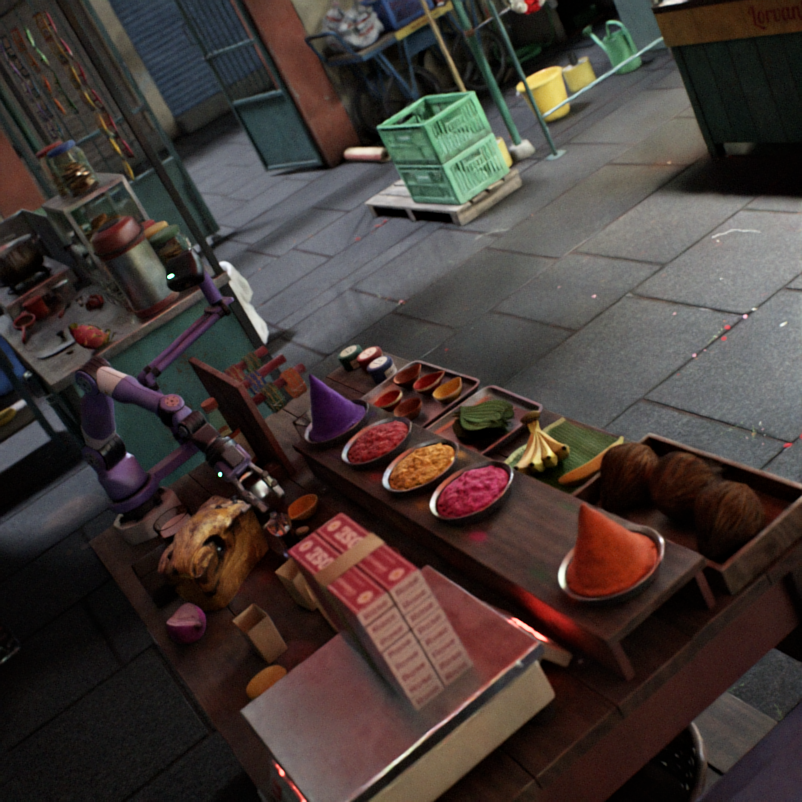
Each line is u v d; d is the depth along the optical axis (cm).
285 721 148.6
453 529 177.4
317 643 183.6
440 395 237.5
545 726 144.2
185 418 217.7
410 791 136.2
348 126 829.3
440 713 136.0
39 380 392.7
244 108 873.1
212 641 199.0
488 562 165.4
